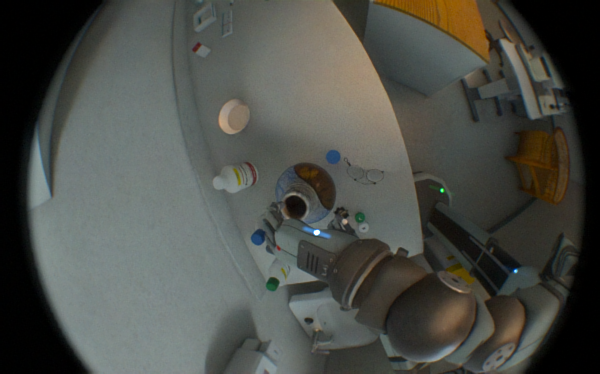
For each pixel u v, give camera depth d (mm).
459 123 1025
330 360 821
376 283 103
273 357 359
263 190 527
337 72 400
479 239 519
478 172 1074
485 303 65
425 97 1051
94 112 137
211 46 430
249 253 591
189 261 362
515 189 950
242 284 517
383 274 101
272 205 226
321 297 679
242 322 438
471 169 1090
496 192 1048
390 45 659
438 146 1129
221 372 262
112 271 157
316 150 467
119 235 200
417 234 467
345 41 366
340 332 835
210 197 491
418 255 1168
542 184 496
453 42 362
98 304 92
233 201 559
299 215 346
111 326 94
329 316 843
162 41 313
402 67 835
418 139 1158
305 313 715
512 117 773
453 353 53
